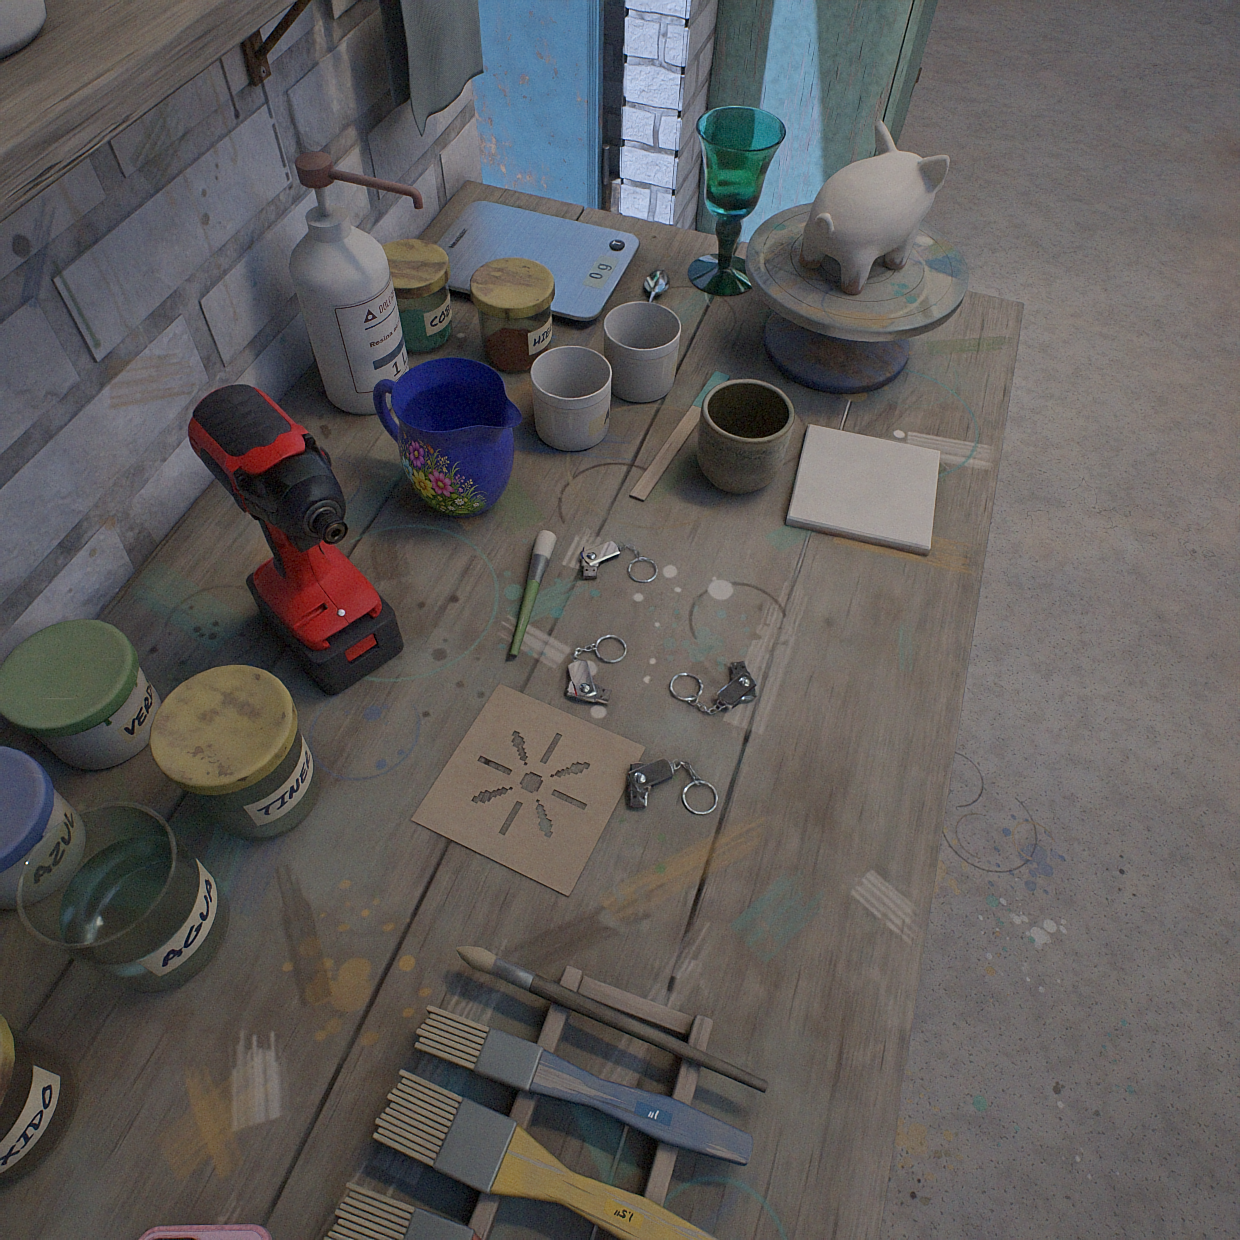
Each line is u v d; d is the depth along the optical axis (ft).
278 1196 1.802
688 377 3.187
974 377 3.225
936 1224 4.156
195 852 2.167
